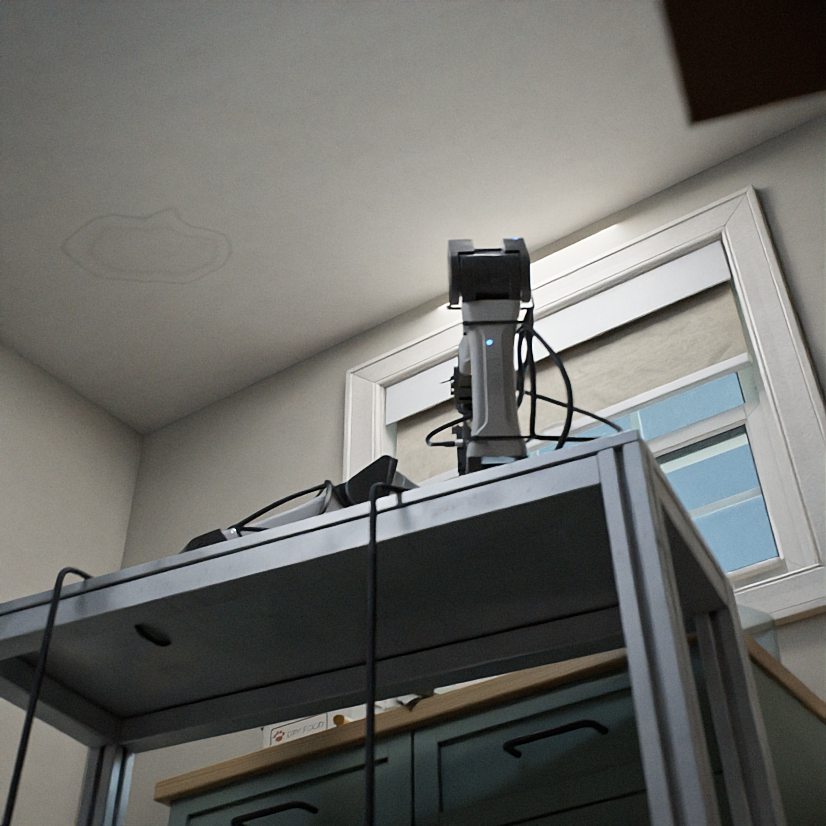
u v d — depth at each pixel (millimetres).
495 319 1412
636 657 991
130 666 1460
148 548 2935
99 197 2609
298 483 2747
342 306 2874
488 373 1400
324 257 2752
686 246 2455
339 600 1347
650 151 2529
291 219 2663
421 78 2385
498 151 2525
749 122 2475
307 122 2464
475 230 2693
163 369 3040
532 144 2512
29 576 2710
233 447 2974
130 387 3092
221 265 2767
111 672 1472
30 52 2331
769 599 1888
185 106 2431
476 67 2367
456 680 1418
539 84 2399
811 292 2211
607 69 2374
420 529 1178
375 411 2720
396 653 1442
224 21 2283
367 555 1209
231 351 2991
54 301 2851
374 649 1067
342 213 2651
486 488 1175
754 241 2345
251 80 2385
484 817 1416
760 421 2201
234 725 1504
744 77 373
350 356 2913
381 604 1355
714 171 2549
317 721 1830
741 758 1196
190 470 3024
